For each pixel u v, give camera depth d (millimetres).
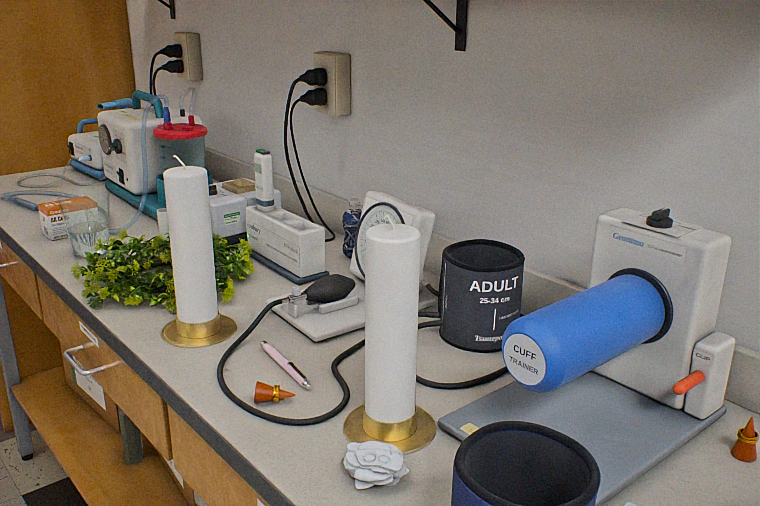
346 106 1447
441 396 945
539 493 670
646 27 941
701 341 850
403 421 843
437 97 1263
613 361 940
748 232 899
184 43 1863
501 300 1028
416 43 1273
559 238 1127
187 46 1862
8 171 2100
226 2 1737
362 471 765
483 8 1141
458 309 1046
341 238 1512
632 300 828
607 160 1030
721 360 848
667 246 844
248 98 1757
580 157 1064
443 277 1067
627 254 888
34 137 2120
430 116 1286
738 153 887
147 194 1692
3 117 2052
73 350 1270
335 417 897
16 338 2250
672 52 922
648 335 849
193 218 1021
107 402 1883
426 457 824
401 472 772
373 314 801
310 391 953
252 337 1093
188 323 1074
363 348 1065
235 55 1759
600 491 747
